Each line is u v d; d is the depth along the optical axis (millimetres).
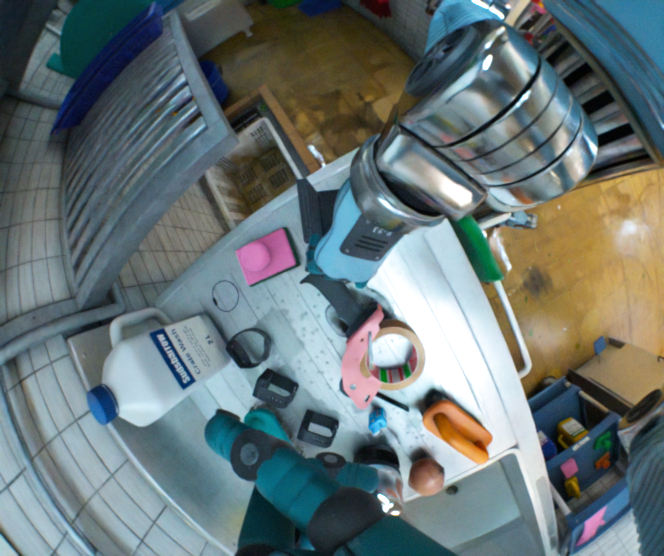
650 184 1045
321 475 56
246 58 938
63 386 194
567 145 63
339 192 158
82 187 222
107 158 211
